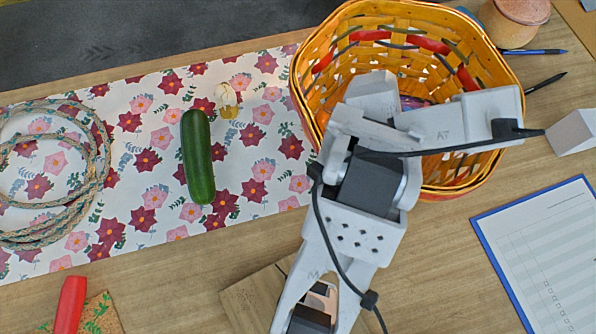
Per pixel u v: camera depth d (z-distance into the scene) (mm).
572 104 658
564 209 577
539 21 617
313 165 204
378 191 194
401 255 542
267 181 574
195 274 519
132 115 606
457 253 547
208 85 634
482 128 217
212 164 557
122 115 605
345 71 635
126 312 495
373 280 527
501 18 634
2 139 579
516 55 693
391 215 210
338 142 207
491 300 524
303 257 226
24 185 553
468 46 560
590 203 583
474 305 520
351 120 229
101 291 504
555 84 672
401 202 196
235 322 484
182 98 622
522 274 536
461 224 564
